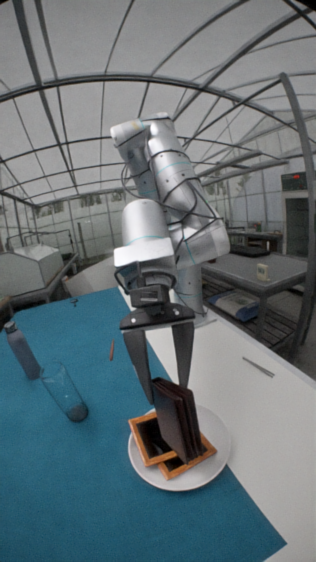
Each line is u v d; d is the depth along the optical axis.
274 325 1.394
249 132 2.607
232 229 3.739
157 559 0.076
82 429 0.359
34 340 0.791
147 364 0.264
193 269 0.679
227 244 0.369
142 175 0.499
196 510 0.163
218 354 0.569
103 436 0.342
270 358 0.491
